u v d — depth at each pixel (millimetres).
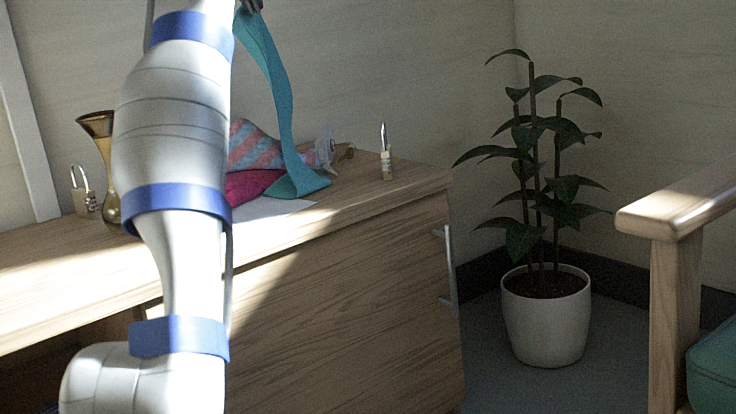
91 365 550
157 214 570
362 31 1627
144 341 549
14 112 1231
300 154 1373
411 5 1691
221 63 632
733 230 1592
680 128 1620
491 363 1682
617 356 1646
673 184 856
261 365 1149
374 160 1399
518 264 2064
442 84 1791
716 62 1515
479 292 1992
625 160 1754
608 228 1851
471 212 1933
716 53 1509
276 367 1166
